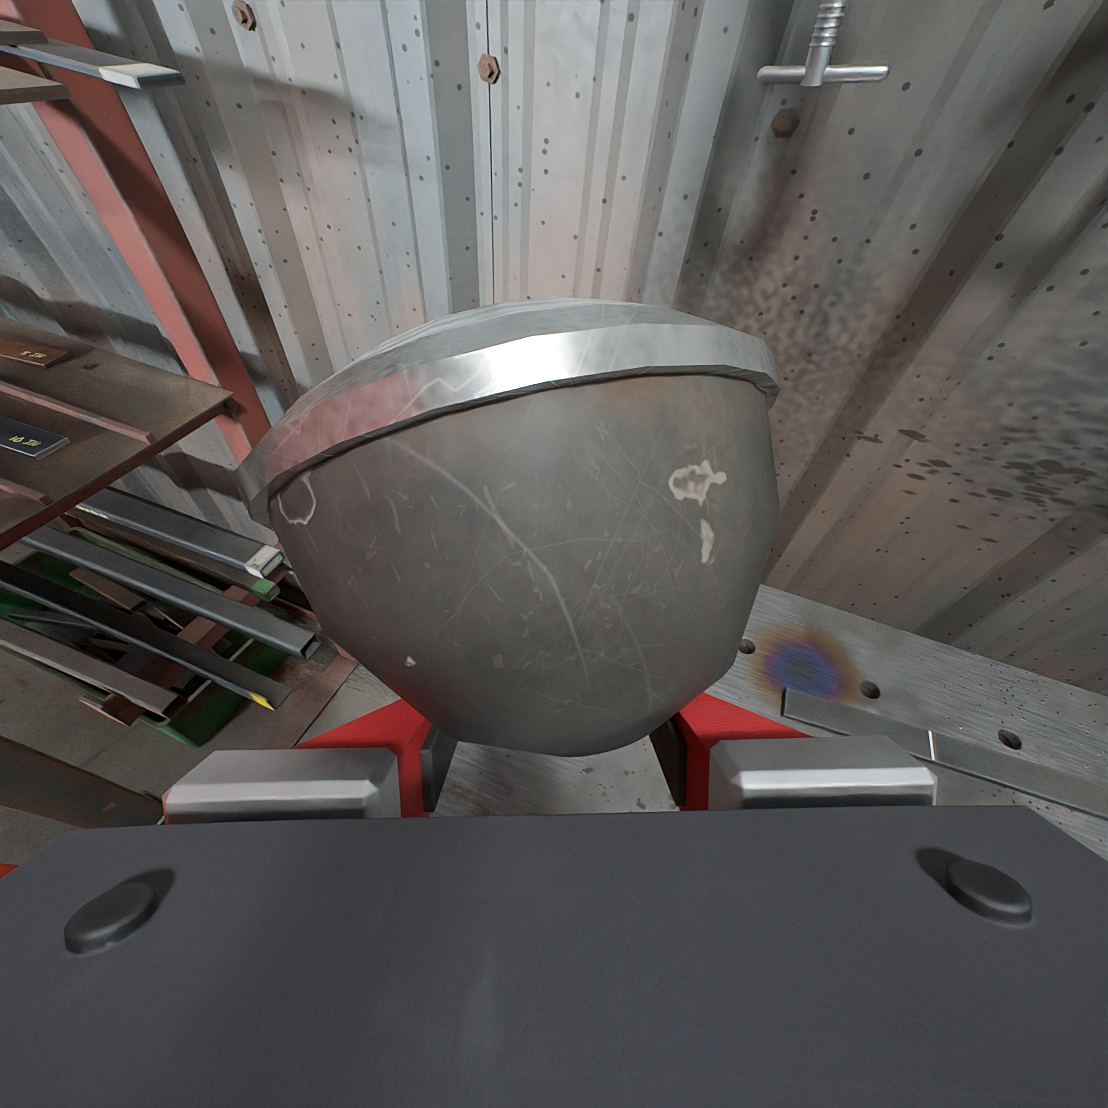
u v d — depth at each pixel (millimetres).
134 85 387
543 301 87
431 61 424
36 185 720
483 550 74
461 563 75
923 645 474
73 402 670
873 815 65
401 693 100
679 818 65
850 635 476
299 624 1437
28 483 576
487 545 74
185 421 662
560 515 74
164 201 577
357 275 628
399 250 584
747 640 468
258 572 899
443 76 434
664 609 82
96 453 613
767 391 103
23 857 1063
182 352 690
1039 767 401
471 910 52
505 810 362
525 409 72
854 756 78
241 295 719
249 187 571
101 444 624
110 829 65
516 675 83
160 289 619
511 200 499
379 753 81
